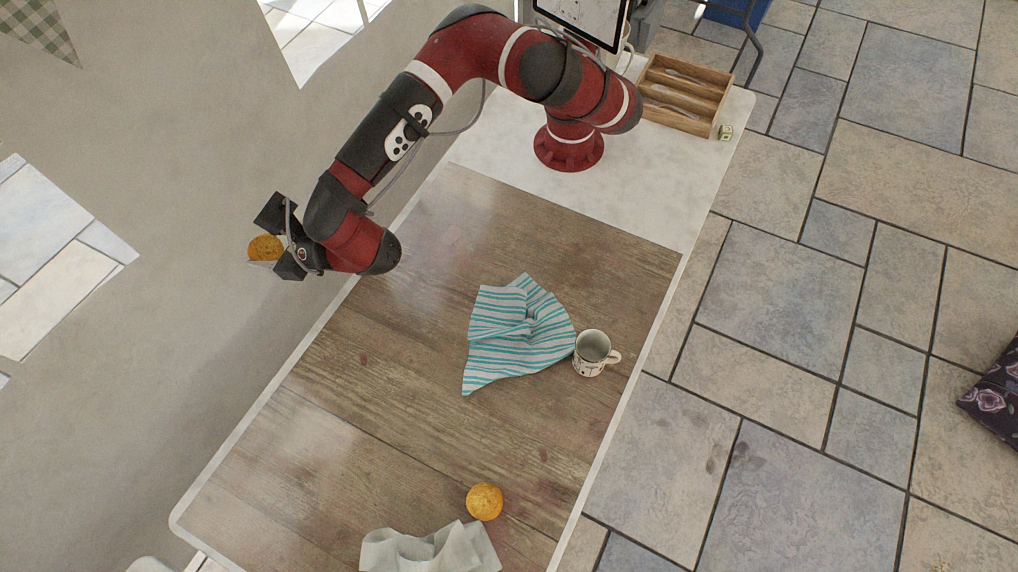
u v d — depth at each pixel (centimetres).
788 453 187.7
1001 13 304.6
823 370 202.3
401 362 126.1
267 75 114.2
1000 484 182.1
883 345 207.1
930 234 231.8
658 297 133.9
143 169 97.1
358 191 86.2
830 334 209.4
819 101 271.6
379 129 85.7
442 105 91.2
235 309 133.9
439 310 132.6
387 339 128.9
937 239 230.5
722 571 170.2
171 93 95.7
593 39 120.3
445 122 196.1
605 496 181.3
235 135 111.8
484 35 86.0
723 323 212.1
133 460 124.4
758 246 229.6
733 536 175.0
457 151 158.2
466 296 134.5
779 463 186.0
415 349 127.6
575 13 118.8
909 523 176.5
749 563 171.2
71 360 101.4
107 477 119.5
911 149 255.5
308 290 160.2
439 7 160.7
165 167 100.9
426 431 118.1
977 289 218.5
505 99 168.7
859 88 276.0
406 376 124.4
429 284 136.2
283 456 115.8
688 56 289.2
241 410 155.2
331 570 105.1
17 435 96.2
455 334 129.4
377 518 109.6
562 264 138.8
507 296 132.7
